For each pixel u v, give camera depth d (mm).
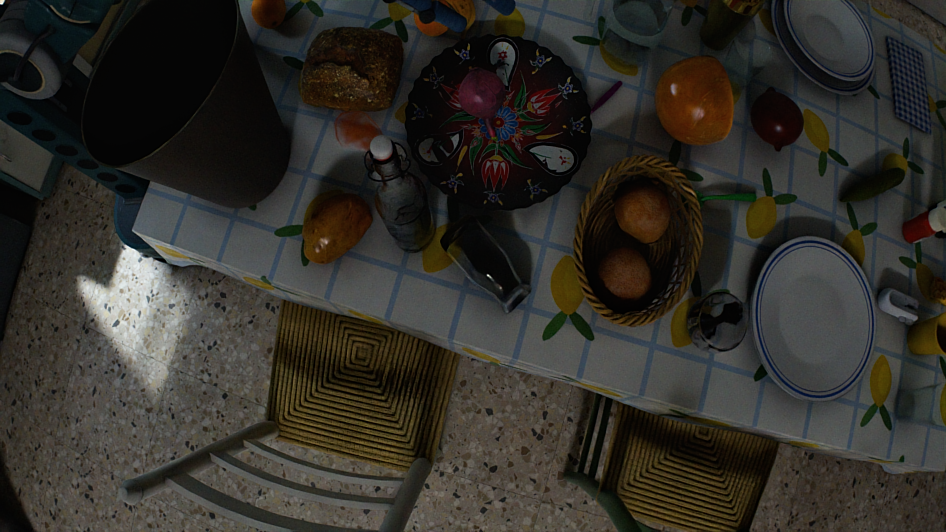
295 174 863
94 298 1594
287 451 1495
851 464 1450
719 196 827
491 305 815
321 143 873
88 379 1538
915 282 811
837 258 796
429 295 820
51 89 429
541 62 871
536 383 1529
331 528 673
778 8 904
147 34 636
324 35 839
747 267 822
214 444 820
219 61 756
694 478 1042
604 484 1052
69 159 1088
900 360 783
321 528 666
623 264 766
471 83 800
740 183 851
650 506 1036
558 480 1471
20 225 1536
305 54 910
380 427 1075
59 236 1643
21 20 372
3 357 1552
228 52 741
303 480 1478
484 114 824
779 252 796
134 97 669
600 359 796
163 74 704
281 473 1482
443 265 829
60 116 954
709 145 865
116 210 1383
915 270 815
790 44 892
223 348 1558
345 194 795
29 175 1510
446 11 456
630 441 1063
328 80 817
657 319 807
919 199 844
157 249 938
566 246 832
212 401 1525
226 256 836
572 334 805
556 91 866
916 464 742
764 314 781
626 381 789
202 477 1477
